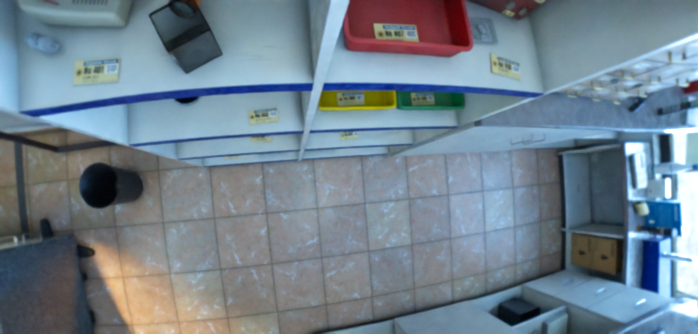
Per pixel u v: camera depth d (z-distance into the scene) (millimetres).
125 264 1384
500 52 515
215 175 1488
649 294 1243
